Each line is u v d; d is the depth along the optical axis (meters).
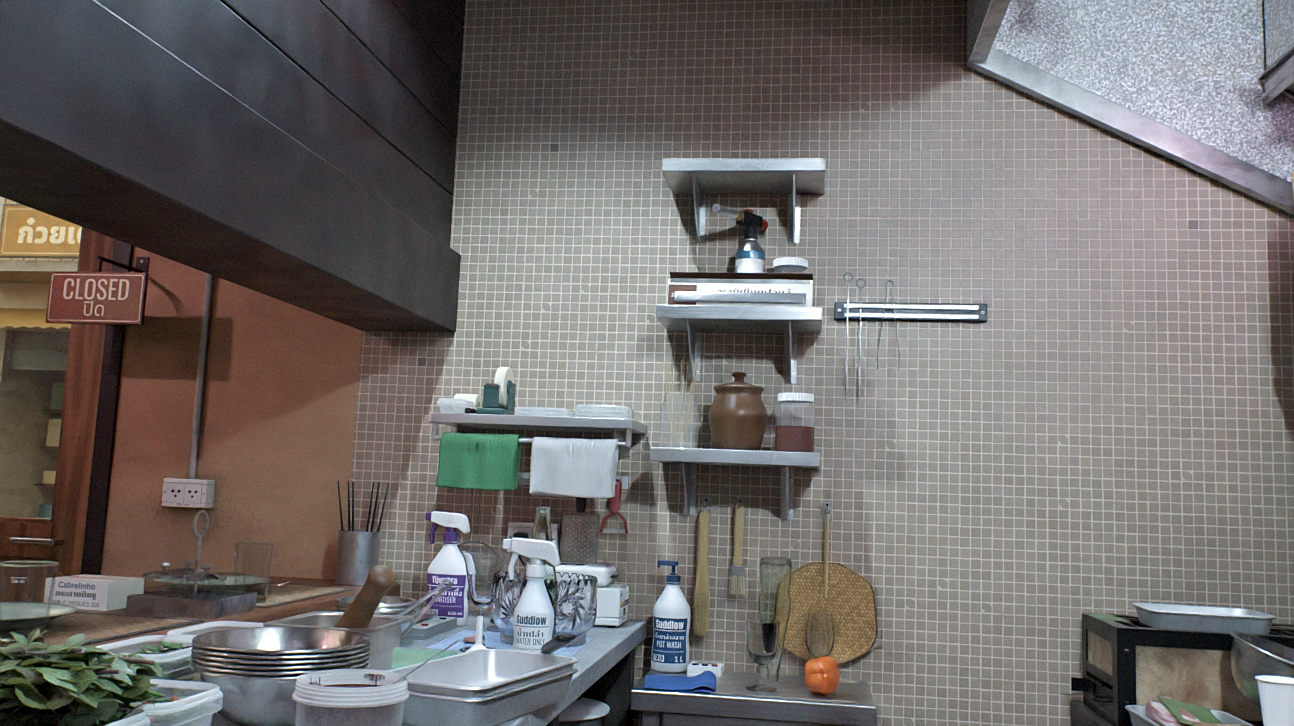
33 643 1.101
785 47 2.705
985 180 2.593
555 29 2.799
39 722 0.984
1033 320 2.536
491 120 2.793
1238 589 2.400
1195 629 2.189
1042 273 2.546
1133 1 2.573
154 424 2.821
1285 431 2.427
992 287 2.559
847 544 2.532
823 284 2.617
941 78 2.639
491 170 2.776
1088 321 2.518
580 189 2.735
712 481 2.596
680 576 2.514
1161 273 2.508
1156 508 2.445
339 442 2.743
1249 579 2.399
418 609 2.610
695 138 2.709
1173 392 2.471
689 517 2.593
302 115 1.953
